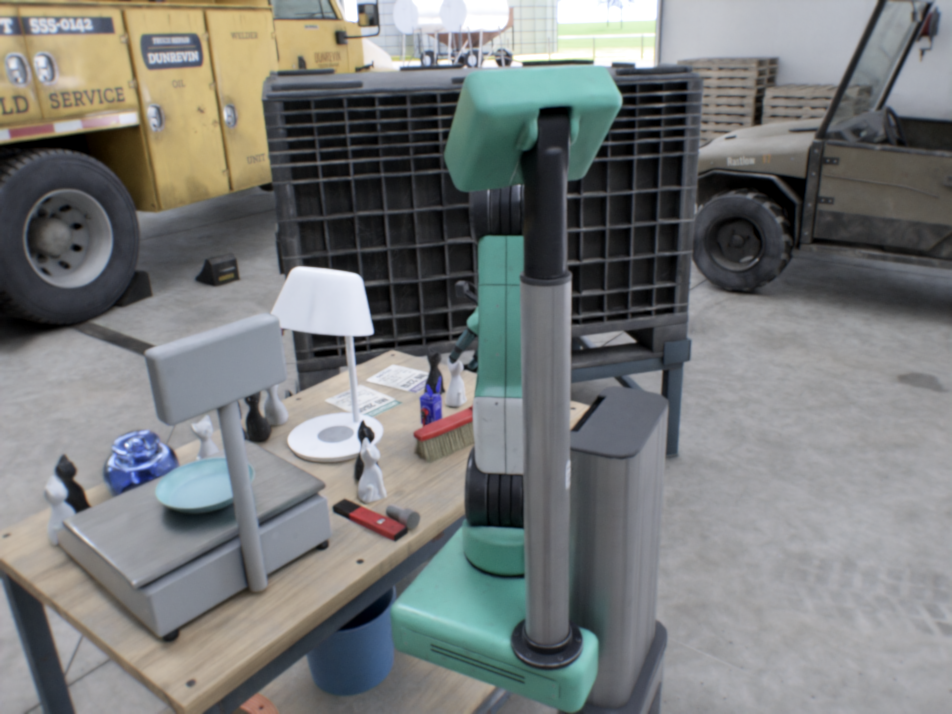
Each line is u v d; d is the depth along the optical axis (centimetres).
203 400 99.8
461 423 153.4
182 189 533.5
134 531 113.7
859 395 358.1
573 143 74.0
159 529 113.9
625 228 275.7
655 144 267.3
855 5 1099.8
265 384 106.5
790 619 224.8
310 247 248.9
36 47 427.0
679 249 279.5
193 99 532.4
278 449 156.4
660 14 1258.7
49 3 434.0
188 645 106.3
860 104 1076.9
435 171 246.5
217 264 543.7
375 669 165.8
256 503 119.6
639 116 260.0
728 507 277.9
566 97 71.1
